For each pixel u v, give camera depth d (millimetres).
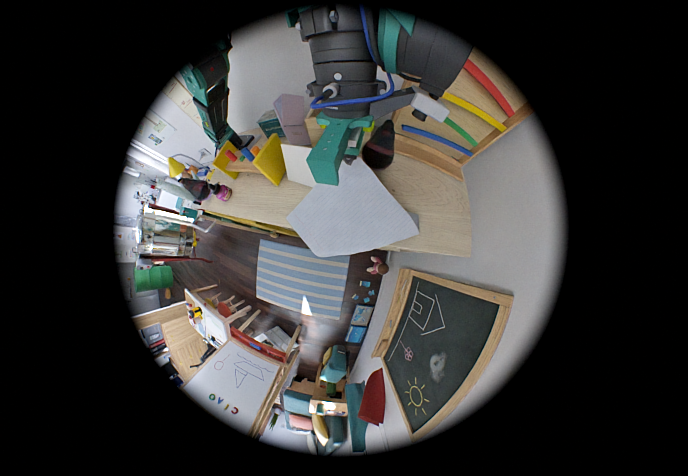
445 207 277
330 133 83
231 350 426
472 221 280
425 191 284
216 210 284
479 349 98
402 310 589
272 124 254
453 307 266
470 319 177
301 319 1063
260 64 96
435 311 346
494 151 149
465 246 259
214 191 227
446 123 167
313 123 202
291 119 235
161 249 375
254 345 552
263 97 209
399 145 294
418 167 296
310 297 1101
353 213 244
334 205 248
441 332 261
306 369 923
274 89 189
